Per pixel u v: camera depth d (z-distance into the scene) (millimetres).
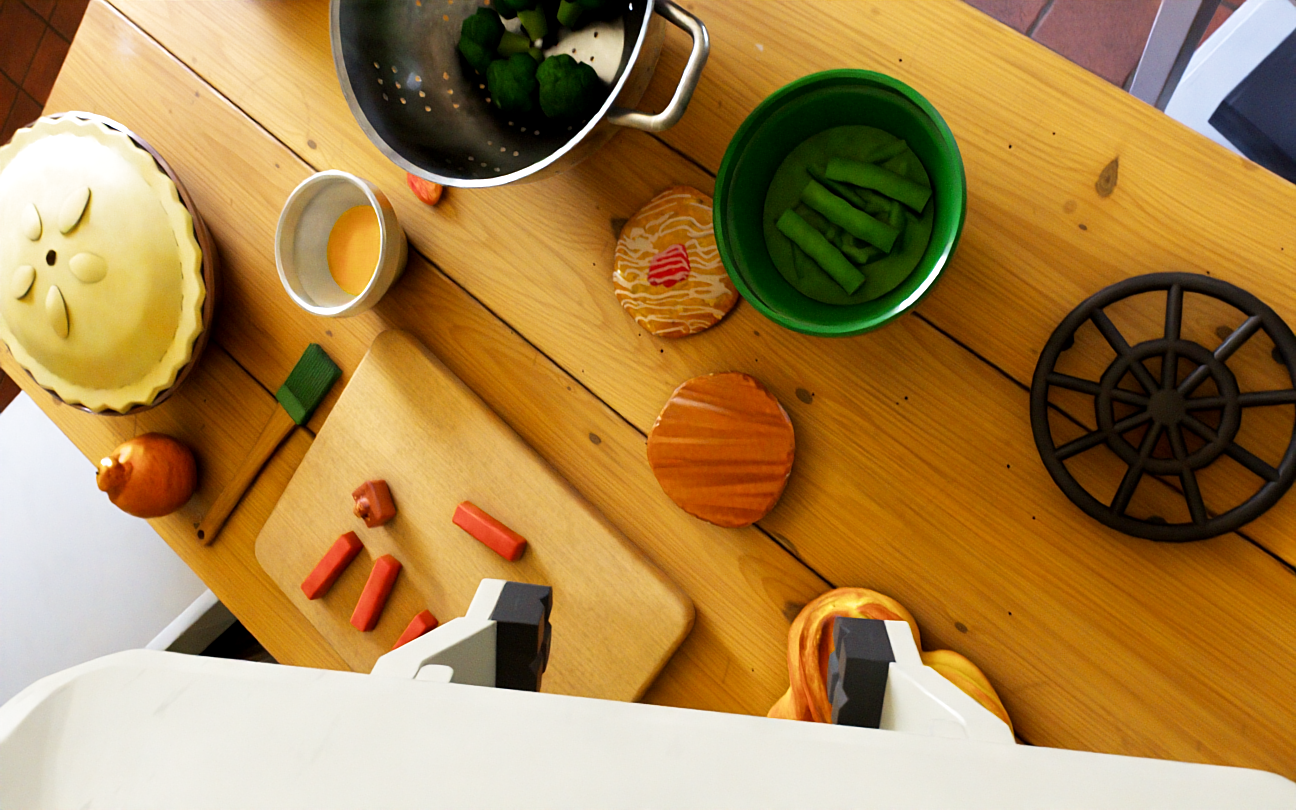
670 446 655
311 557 776
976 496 612
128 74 884
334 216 764
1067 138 594
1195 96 1170
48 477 1108
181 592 1038
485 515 710
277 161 820
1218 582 563
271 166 822
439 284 760
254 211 829
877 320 551
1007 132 607
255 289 828
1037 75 601
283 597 814
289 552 784
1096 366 587
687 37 686
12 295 818
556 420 721
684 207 667
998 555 607
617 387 703
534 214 729
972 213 614
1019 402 603
